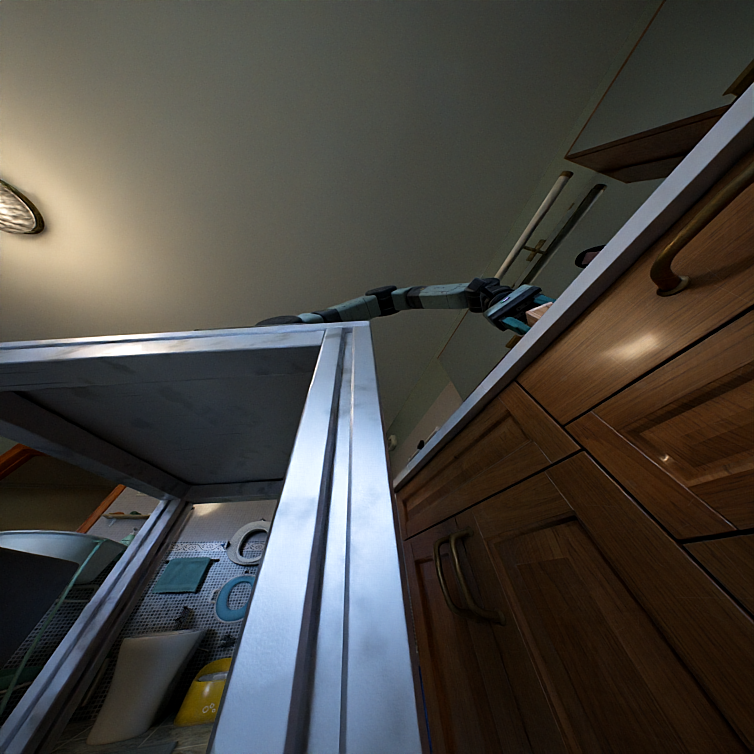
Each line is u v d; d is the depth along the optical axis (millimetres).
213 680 1442
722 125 193
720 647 161
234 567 1987
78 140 1029
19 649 1451
